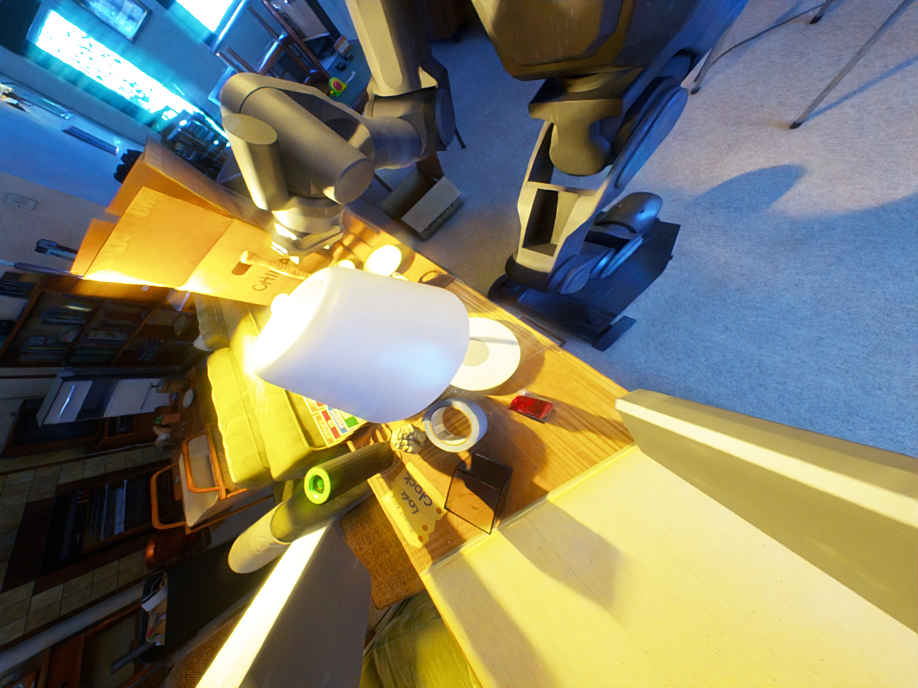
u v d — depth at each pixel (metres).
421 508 0.443
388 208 1.593
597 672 0.280
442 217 1.562
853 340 0.714
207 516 0.834
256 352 0.189
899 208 0.741
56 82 2.995
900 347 0.674
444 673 0.594
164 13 3.018
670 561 0.277
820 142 0.864
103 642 1.602
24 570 1.472
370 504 0.932
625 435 0.341
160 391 1.659
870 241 0.750
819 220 0.813
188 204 0.490
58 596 1.465
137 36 3.030
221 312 0.963
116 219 1.768
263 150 0.190
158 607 1.157
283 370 0.149
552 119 0.335
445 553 0.407
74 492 1.838
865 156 0.803
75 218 1.662
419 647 0.640
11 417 2.205
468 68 1.952
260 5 3.323
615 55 0.219
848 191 0.800
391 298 0.175
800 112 0.912
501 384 0.440
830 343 0.732
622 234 0.779
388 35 0.285
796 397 0.734
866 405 0.674
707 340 0.860
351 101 1.205
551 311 0.955
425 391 0.181
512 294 1.028
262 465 0.575
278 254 0.687
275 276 0.735
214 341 0.849
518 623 0.323
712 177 0.985
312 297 0.175
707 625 0.253
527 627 0.318
